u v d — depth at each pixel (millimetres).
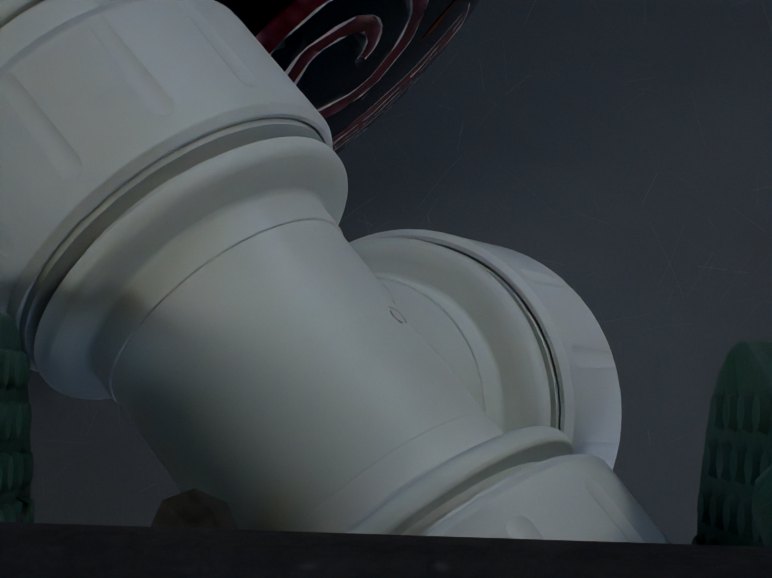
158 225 139
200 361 138
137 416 144
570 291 168
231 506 138
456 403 139
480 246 161
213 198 140
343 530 132
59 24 149
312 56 302
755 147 440
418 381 138
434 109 445
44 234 139
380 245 160
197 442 139
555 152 442
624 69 446
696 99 443
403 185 441
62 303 141
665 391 428
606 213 438
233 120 142
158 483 428
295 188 147
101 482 428
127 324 141
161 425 142
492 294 155
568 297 166
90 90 141
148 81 142
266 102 144
